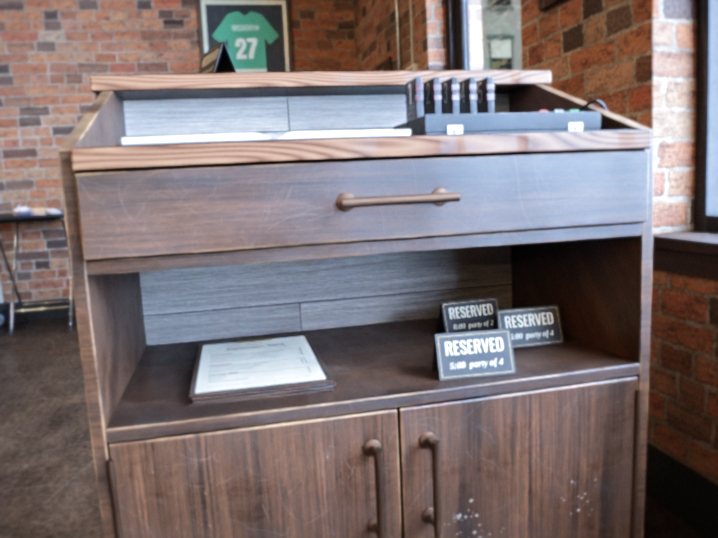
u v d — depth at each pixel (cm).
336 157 83.2
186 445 85.8
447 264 141.4
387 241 88.3
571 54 184.1
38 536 156.7
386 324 137.9
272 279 133.1
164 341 129.8
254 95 124.9
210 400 91.1
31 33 418.1
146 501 85.6
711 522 140.0
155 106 123.4
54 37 421.7
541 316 115.6
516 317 114.8
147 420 85.9
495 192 89.2
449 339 98.8
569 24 183.7
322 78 117.6
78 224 79.0
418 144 85.4
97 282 86.3
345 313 137.6
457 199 83.3
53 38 421.6
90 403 82.2
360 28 447.3
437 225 87.9
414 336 126.0
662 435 156.3
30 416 245.7
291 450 89.2
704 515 142.2
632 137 92.5
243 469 88.0
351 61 468.5
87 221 77.7
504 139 88.0
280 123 129.2
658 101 150.7
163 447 85.1
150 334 129.0
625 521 104.0
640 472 103.3
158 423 84.7
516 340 113.7
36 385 286.9
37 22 418.0
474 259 142.7
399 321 140.2
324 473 90.8
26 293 439.4
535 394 96.8
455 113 106.5
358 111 132.4
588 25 174.3
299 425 89.0
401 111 134.5
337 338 127.4
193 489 86.8
